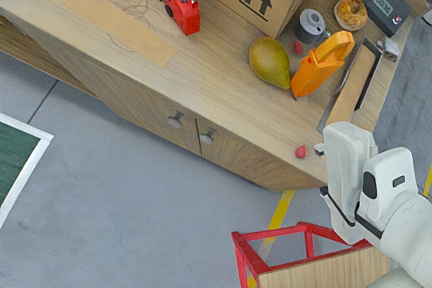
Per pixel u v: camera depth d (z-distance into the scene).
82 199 0.792
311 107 0.478
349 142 0.270
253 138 0.418
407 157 0.251
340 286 0.602
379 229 0.250
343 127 0.290
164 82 0.336
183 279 0.999
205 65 0.367
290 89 0.452
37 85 0.698
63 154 0.754
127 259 0.879
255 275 0.535
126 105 0.578
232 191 1.115
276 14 0.364
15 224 0.679
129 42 0.305
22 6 0.235
